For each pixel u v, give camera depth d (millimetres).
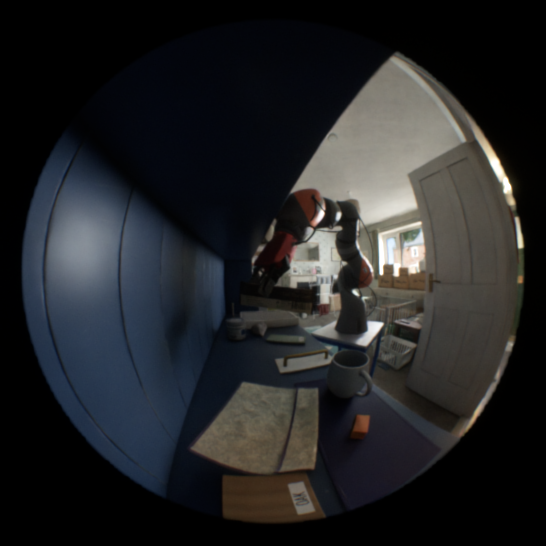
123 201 94
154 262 173
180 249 268
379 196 2246
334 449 108
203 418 177
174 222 230
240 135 83
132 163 77
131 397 73
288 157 111
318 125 72
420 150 842
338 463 78
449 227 602
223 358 426
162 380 146
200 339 374
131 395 74
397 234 3188
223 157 107
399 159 1171
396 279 2559
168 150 81
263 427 174
